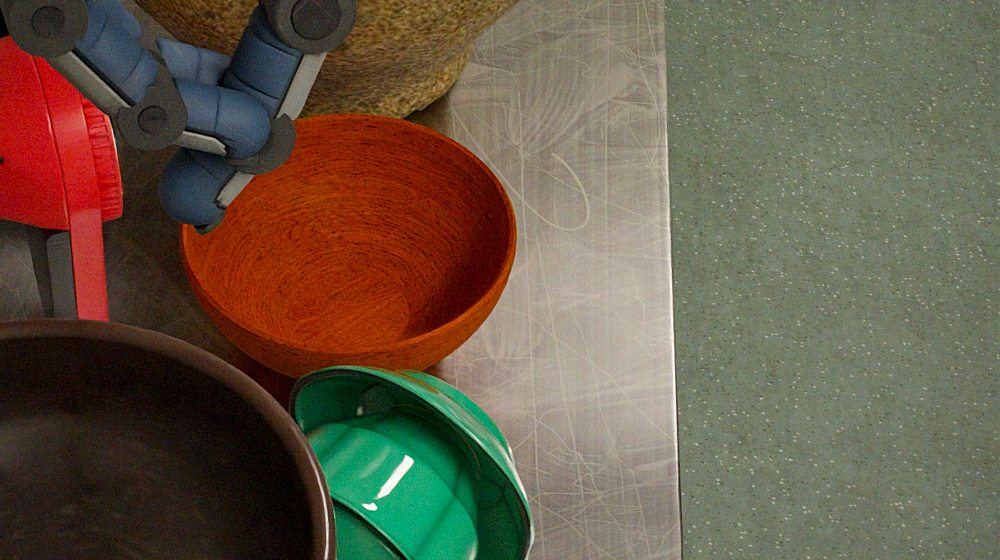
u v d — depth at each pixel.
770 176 2.251
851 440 2.022
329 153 0.865
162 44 0.547
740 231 2.197
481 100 0.949
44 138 0.753
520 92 0.953
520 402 0.836
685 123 2.300
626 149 0.932
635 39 0.980
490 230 0.842
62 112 0.755
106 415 0.626
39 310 0.858
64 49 0.508
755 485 1.983
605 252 0.891
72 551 0.615
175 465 0.623
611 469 0.816
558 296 0.874
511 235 0.819
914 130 2.306
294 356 0.782
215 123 0.529
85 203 0.767
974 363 2.092
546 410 0.834
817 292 2.145
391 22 0.835
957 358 2.095
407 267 0.864
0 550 0.614
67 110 0.755
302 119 0.856
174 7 0.843
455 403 0.724
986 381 2.077
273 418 0.590
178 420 0.621
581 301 0.872
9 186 0.762
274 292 0.852
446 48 0.872
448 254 0.858
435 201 0.863
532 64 0.966
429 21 0.841
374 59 0.854
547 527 0.797
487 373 0.845
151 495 0.622
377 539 0.696
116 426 0.626
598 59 0.970
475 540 0.727
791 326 2.114
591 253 0.890
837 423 2.035
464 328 0.794
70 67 0.512
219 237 0.843
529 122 0.941
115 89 0.516
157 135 0.525
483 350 0.853
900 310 2.134
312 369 0.787
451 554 0.714
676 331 2.104
